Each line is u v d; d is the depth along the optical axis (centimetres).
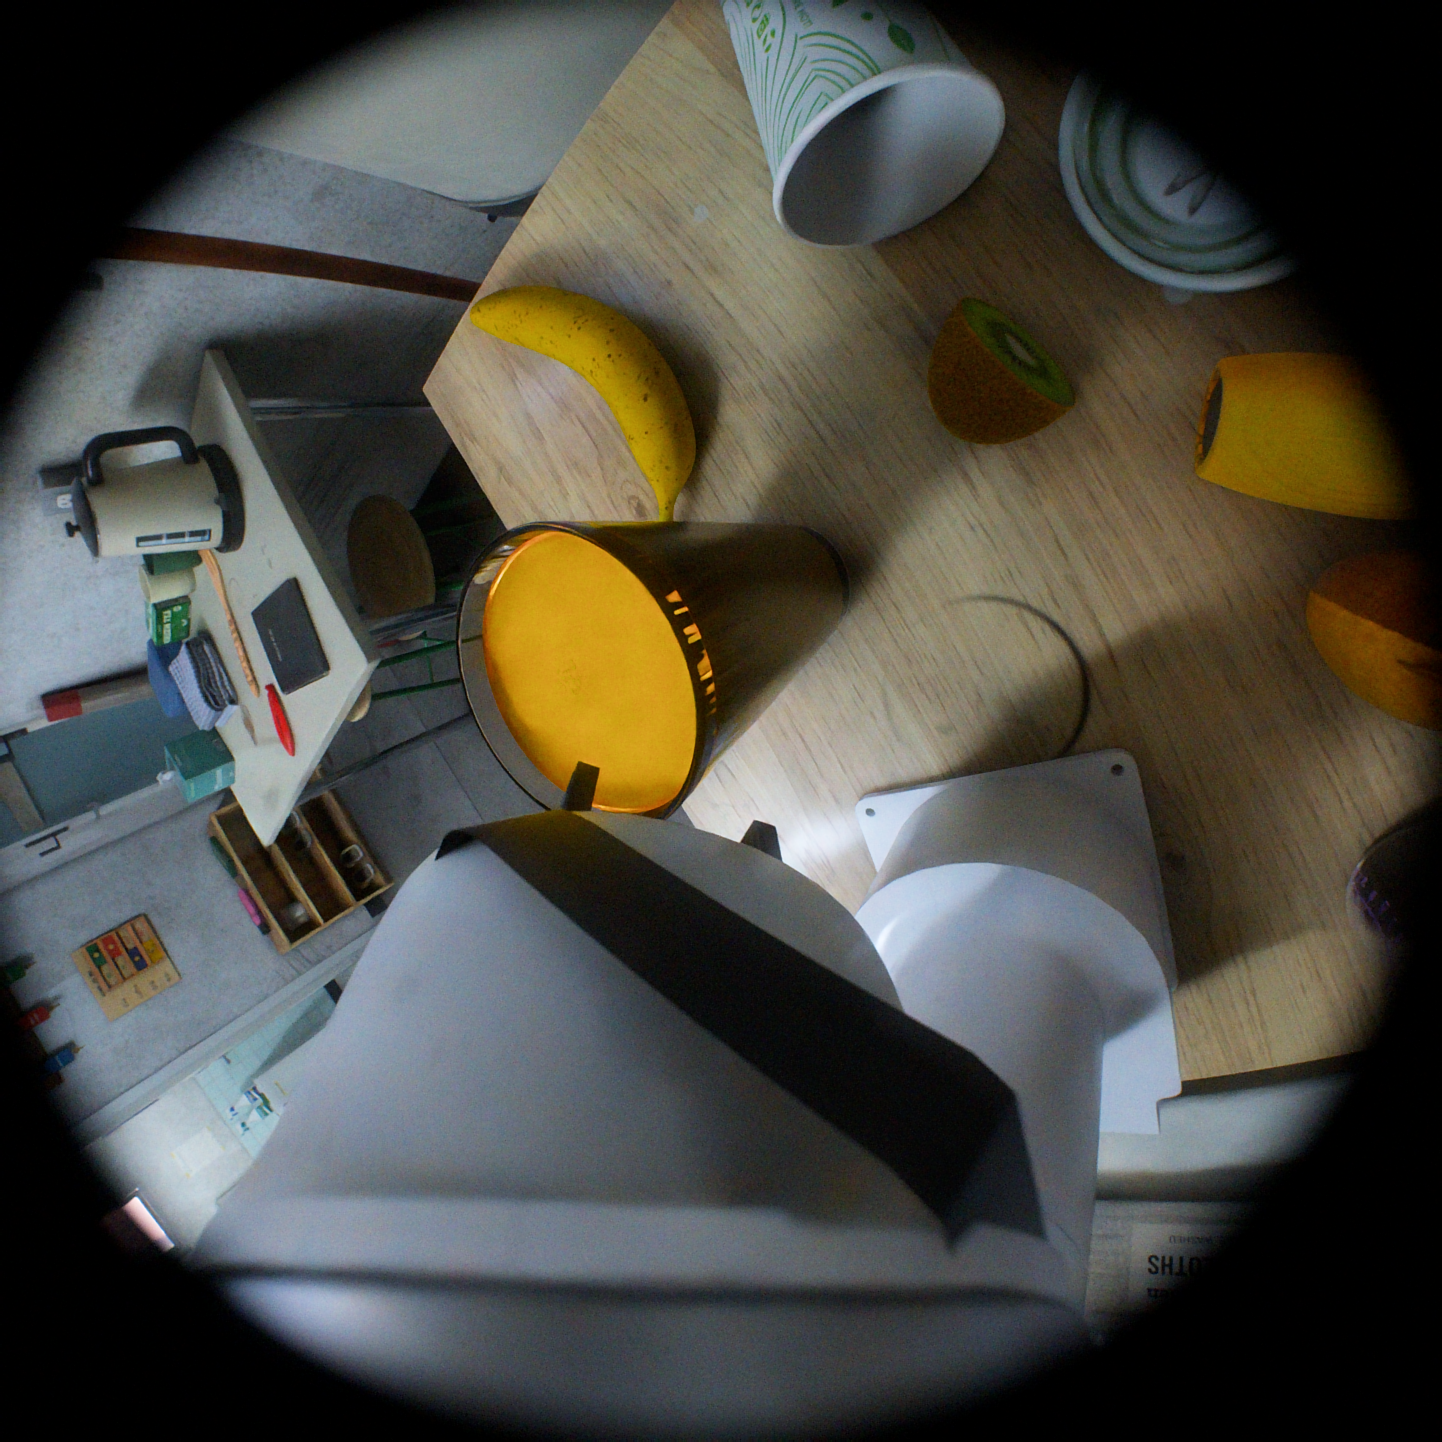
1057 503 20.9
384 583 119.5
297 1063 367.1
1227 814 21.0
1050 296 18.5
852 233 20.1
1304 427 12.9
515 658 17.9
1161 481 18.8
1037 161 16.9
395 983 5.2
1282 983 21.4
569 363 26.7
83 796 174.2
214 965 235.7
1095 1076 15.4
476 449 35.5
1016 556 22.4
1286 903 20.6
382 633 86.0
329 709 88.8
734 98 20.9
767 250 22.9
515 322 26.9
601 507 32.1
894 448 23.4
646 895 5.5
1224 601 18.9
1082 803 22.8
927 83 16.6
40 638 103.0
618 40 28.3
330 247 75.8
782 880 7.4
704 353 26.0
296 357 90.6
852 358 22.9
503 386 32.7
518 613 17.2
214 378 77.2
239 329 78.4
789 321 23.6
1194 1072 24.8
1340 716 17.7
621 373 25.0
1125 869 20.0
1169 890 23.2
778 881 7.3
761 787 33.1
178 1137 317.9
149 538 75.3
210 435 83.5
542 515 34.6
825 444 24.8
